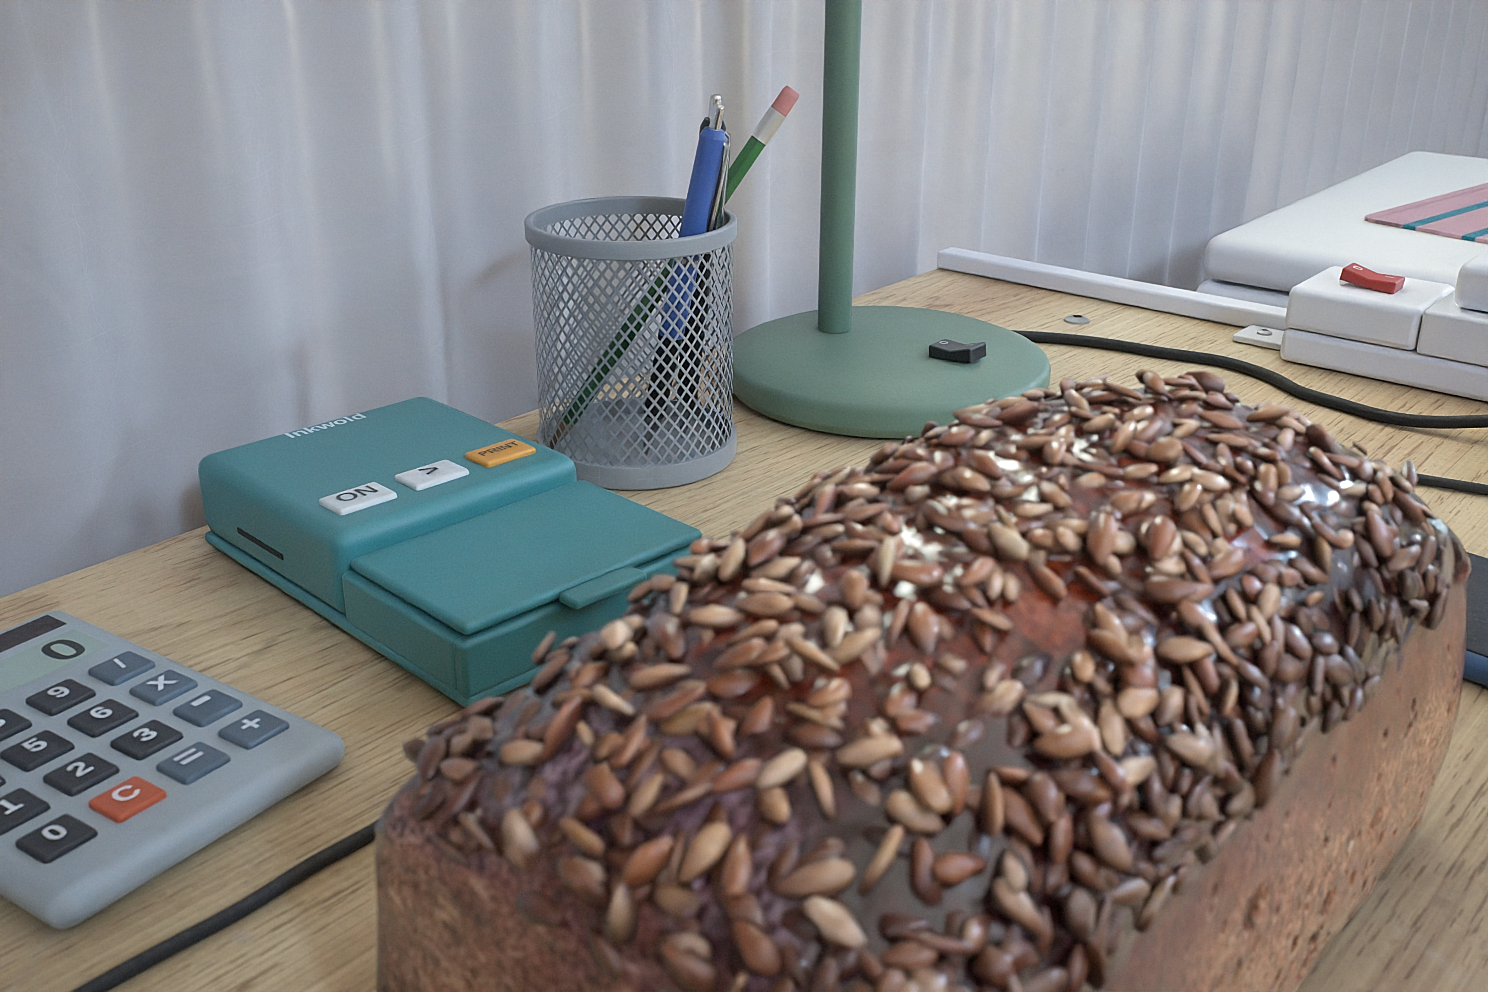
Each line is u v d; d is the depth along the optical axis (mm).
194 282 544
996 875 204
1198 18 1171
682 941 198
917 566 239
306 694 428
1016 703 223
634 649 235
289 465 495
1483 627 448
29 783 365
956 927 198
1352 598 281
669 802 208
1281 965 288
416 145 600
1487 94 1834
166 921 336
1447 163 1148
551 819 220
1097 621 239
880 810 206
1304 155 1397
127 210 526
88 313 515
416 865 236
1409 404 662
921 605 233
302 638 459
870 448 610
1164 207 1181
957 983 195
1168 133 1157
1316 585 279
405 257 607
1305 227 943
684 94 734
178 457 566
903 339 677
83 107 504
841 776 210
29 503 515
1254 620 256
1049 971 204
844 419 613
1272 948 279
